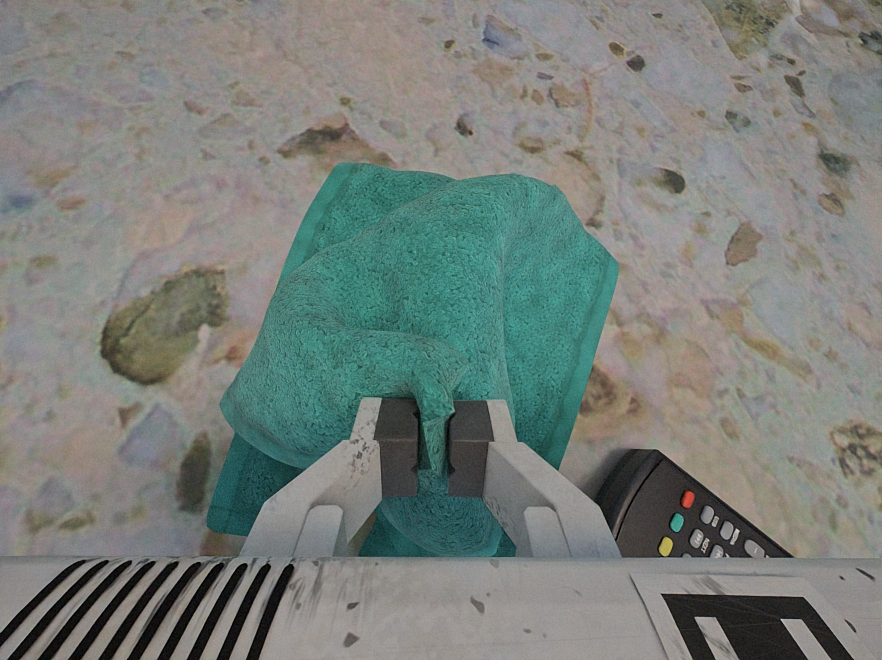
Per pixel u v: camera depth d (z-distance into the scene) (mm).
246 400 127
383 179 185
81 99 191
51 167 177
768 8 299
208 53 210
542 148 222
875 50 301
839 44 296
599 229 209
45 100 188
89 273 165
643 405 181
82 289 162
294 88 211
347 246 134
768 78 271
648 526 143
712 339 197
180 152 189
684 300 202
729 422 184
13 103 185
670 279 205
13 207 169
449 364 93
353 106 213
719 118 251
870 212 243
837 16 308
